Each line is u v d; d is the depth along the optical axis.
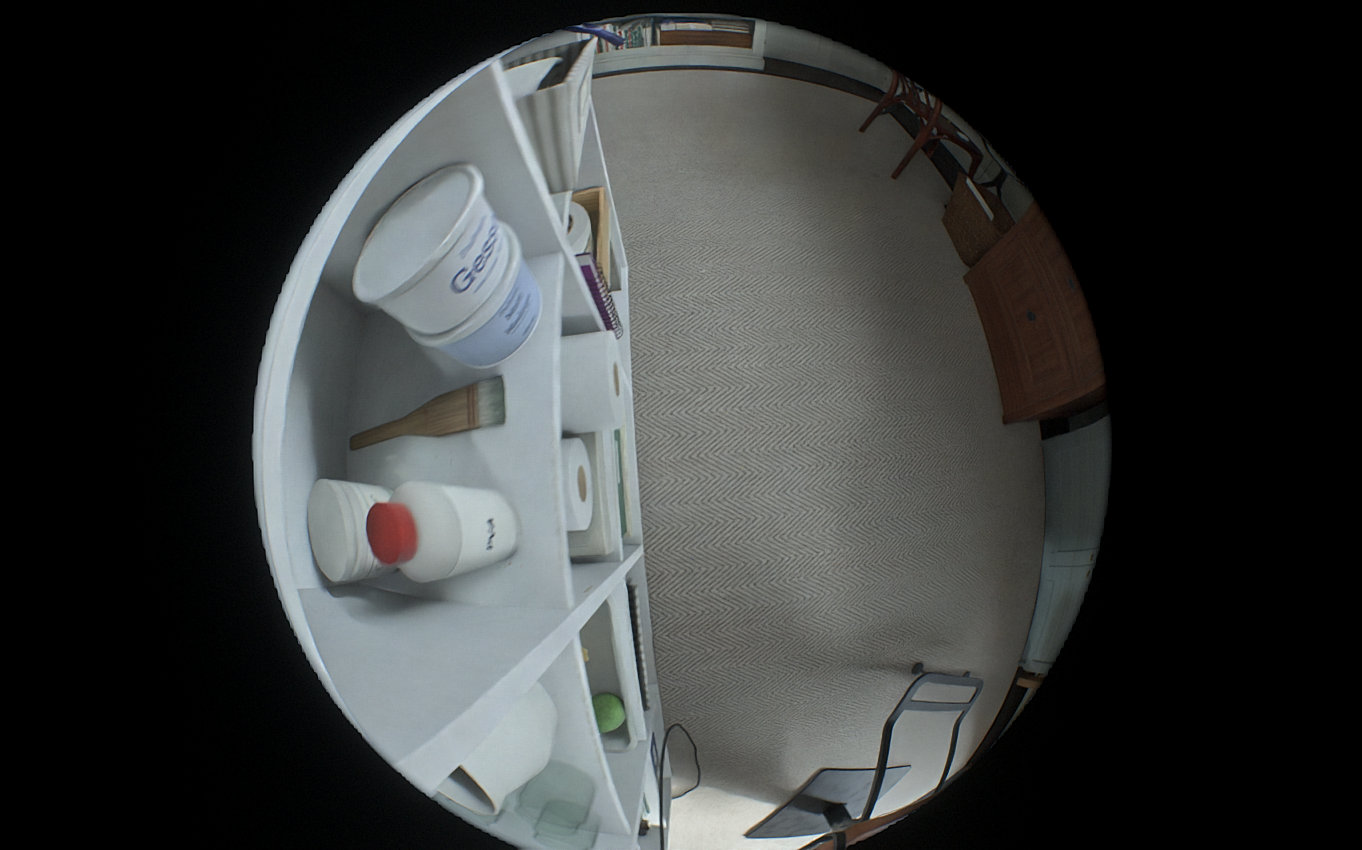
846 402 0.937
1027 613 0.832
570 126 0.247
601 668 0.570
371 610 0.214
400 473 0.316
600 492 0.560
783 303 0.974
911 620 0.857
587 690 0.302
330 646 0.106
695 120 1.095
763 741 0.813
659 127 1.087
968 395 0.943
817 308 0.972
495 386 0.321
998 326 0.870
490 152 0.188
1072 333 0.463
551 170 0.308
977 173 1.036
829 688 0.835
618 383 0.537
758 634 0.862
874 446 0.922
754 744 0.812
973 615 0.849
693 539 0.894
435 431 0.315
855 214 1.026
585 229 0.550
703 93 1.137
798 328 0.964
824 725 0.816
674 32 0.870
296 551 0.188
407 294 0.179
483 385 0.321
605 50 0.996
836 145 1.087
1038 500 0.893
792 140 1.082
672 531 0.897
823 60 1.136
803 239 1.005
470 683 0.139
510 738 0.192
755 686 0.841
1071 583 0.563
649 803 0.521
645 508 0.904
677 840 0.730
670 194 1.028
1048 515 0.862
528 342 0.333
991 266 0.808
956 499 0.901
